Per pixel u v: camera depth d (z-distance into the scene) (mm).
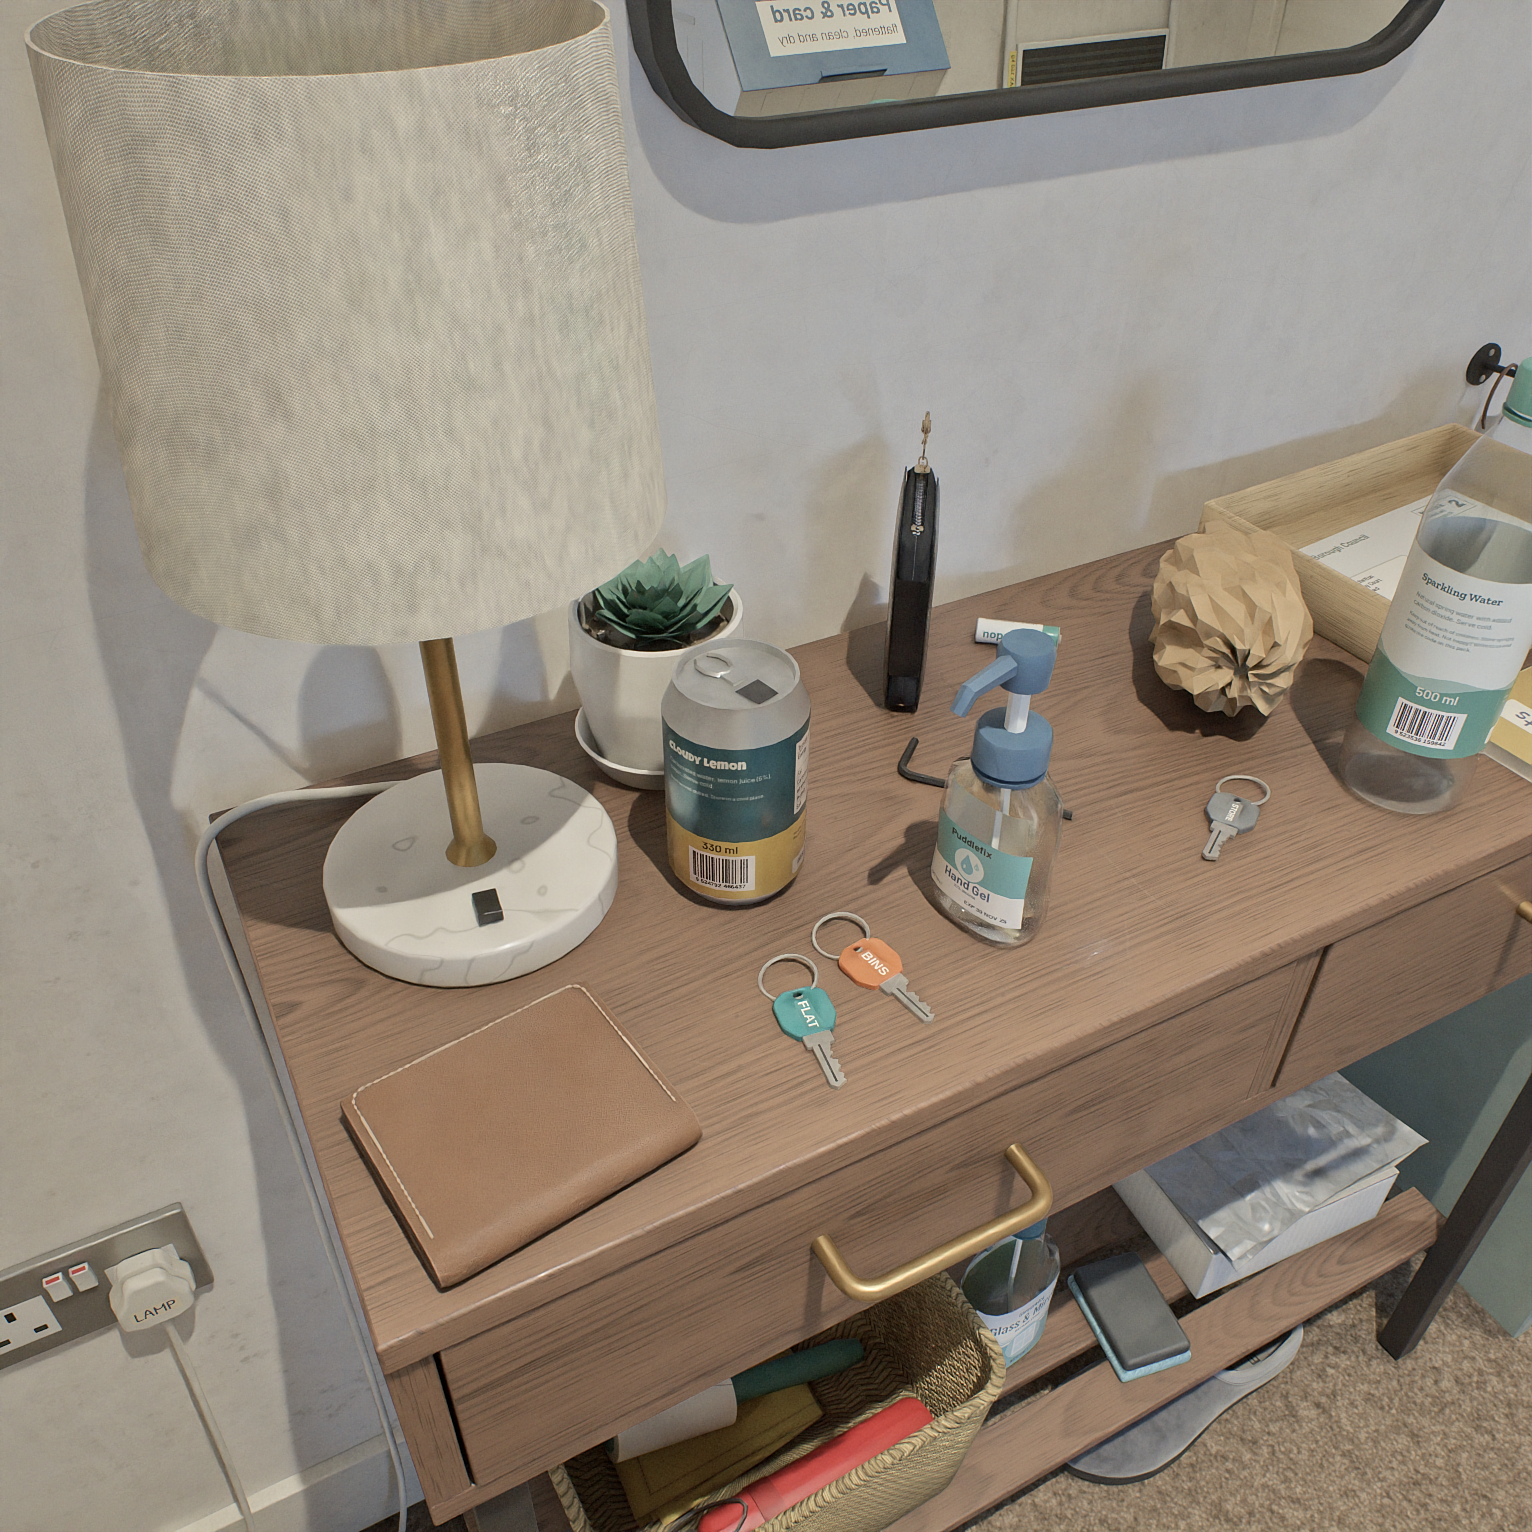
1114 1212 1202
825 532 792
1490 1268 1303
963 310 748
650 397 476
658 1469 1010
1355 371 935
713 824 587
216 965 760
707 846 597
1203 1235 1107
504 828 635
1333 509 931
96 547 598
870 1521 953
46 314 537
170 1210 845
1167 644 727
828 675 776
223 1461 994
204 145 351
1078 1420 1056
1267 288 850
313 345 380
